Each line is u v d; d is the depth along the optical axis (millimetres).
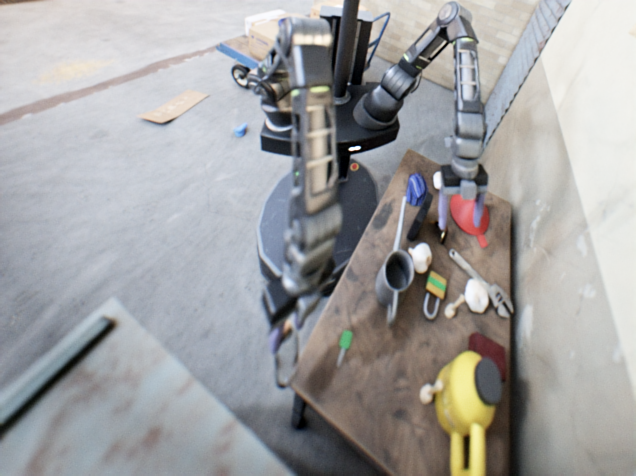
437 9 2483
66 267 977
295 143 412
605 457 346
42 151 1284
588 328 450
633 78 604
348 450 805
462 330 599
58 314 881
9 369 773
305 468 762
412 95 2515
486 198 924
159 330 907
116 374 324
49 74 1666
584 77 838
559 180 733
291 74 437
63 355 318
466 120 530
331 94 436
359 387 490
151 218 1170
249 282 1073
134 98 1678
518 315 661
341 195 1264
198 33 2468
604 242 492
